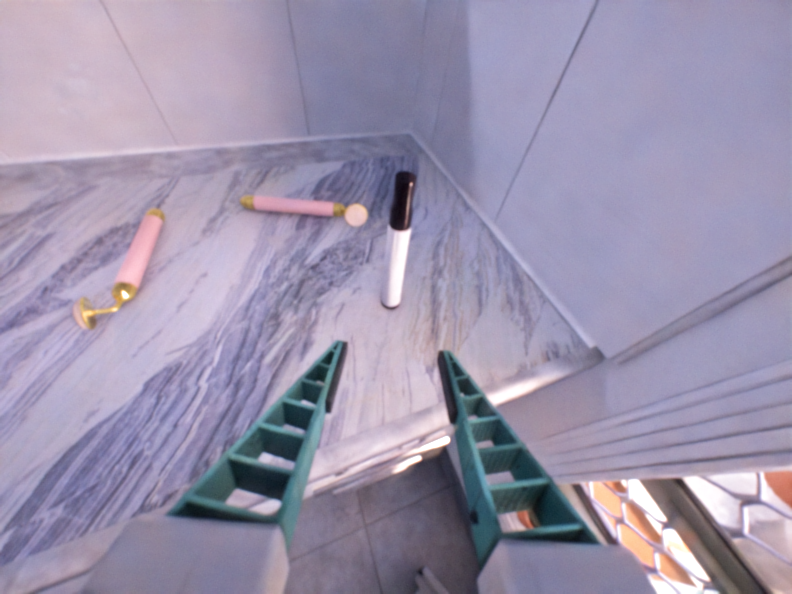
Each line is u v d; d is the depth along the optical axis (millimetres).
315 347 241
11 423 187
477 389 93
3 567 148
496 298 293
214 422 199
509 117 301
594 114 220
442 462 846
